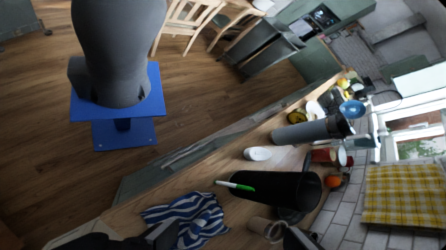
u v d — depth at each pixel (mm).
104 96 400
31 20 604
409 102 1036
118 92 398
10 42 649
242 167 419
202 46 1797
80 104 407
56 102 842
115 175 938
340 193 599
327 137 355
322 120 361
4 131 592
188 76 1532
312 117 740
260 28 1202
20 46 704
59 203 671
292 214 457
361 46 2245
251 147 434
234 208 364
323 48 2427
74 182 775
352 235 354
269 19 1244
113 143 991
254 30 1252
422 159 446
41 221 558
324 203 595
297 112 559
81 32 158
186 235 258
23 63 720
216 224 298
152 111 534
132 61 266
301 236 67
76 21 142
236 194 351
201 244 269
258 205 406
